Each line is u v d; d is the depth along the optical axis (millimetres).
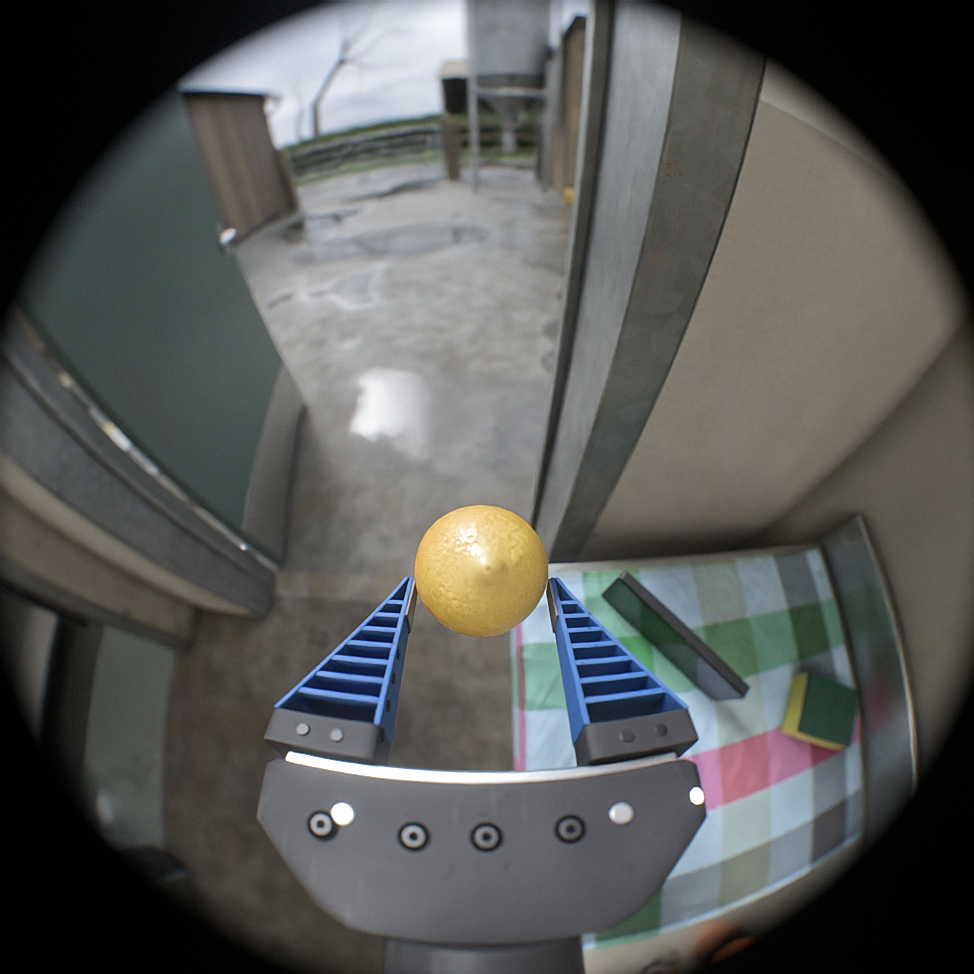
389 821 64
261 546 1150
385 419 1713
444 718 1026
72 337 362
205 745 892
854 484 322
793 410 272
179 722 921
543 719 289
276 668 1089
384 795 70
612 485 392
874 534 286
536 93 3029
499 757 956
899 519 246
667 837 57
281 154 4180
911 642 204
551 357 1954
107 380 484
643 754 87
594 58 127
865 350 194
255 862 667
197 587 873
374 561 1323
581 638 134
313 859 51
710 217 143
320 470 1557
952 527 169
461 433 1652
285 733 85
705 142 106
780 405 269
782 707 269
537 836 62
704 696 289
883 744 189
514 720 412
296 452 1619
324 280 2713
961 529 156
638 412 290
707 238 155
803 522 425
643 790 70
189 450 804
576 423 371
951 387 158
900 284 131
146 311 591
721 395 266
